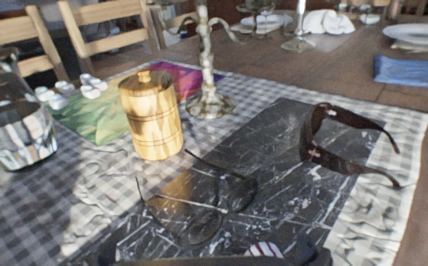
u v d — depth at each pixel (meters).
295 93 0.685
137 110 0.431
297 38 1.000
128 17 5.596
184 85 0.783
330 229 0.341
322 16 1.164
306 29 1.209
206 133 0.558
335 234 0.337
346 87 0.696
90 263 0.199
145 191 0.427
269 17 1.455
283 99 0.658
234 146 0.508
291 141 0.508
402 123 0.535
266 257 0.063
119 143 0.550
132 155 0.512
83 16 1.192
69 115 0.674
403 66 0.777
